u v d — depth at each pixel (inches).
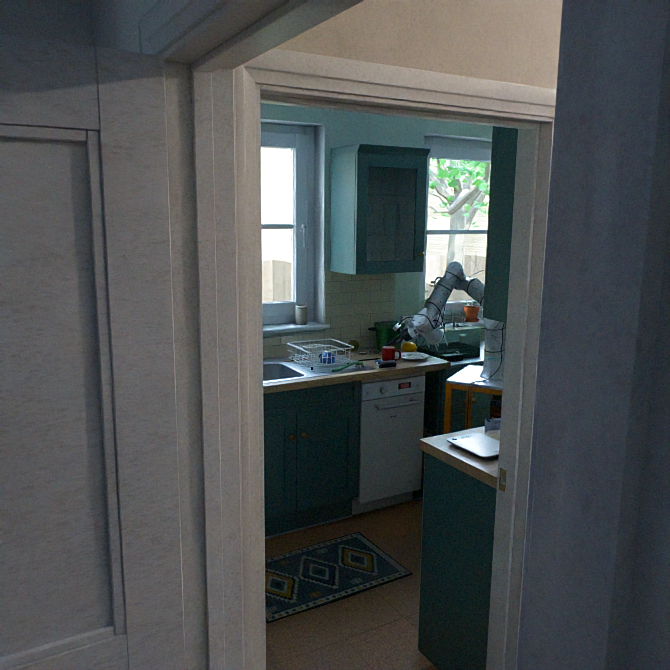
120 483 41.19
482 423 167.44
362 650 104.53
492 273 84.97
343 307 162.98
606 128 12.46
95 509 41.22
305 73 50.07
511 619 75.42
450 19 56.48
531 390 69.82
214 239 43.10
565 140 13.64
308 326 158.12
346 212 149.87
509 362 72.36
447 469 94.32
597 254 12.86
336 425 141.86
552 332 14.36
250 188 49.58
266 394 131.77
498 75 60.09
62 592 41.04
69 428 39.62
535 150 66.12
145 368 40.78
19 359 37.60
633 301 12.24
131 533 42.09
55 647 40.95
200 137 41.55
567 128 13.57
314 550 135.03
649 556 13.09
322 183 155.82
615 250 12.49
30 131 35.60
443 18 56.11
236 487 47.46
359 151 143.93
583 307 13.28
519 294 69.58
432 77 55.79
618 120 12.21
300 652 103.89
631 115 11.96
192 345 44.03
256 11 30.19
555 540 14.77
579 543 13.83
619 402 12.68
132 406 40.77
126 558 42.20
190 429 44.95
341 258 153.56
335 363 146.27
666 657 12.93
